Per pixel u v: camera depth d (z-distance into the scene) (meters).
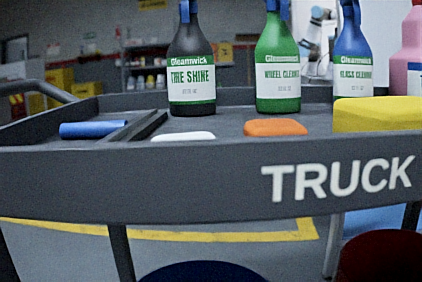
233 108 0.683
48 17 6.040
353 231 1.213
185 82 0.576
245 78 5.985
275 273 1.340
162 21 5.870
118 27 5.969
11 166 0.216
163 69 6.096
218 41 5.866
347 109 0.335
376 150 0.215
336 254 1.197
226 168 0.216
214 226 1.827
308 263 1.387
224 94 0.689
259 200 0.222
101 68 6.209
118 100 0.689
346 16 0.570
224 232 1.752
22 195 0.222
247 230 1.759
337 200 0.223
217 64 5.847
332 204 0.224
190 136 0.309
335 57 0.590
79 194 0.221
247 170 0.217
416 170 0.219
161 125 0.525
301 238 1.619
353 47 0.564
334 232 1.174
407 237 0.660
